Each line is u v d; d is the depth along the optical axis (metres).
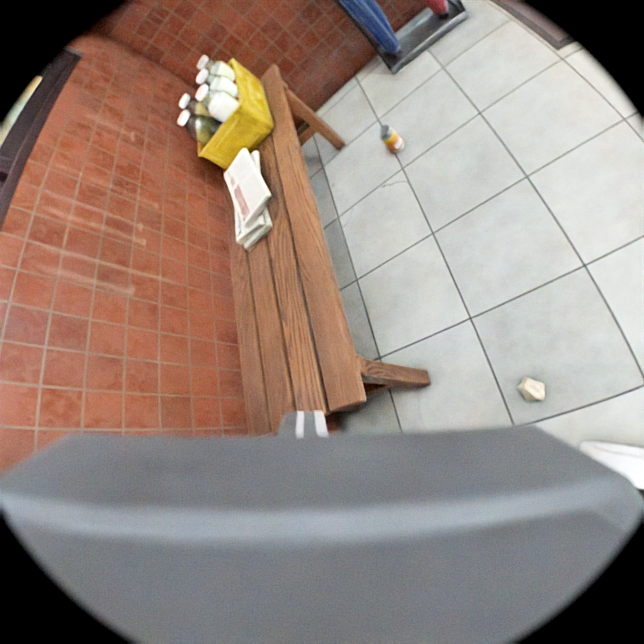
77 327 0.610
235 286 0.921
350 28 1.213
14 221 0.581
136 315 0.719
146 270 0.787
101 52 0.960
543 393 0.711
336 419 1.088
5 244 0.554
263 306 0.817
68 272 0.637
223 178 1.116
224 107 0.882
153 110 1.052
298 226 0.789
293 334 0.725
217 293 0.933
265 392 0.758
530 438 0.053
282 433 0.093
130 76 1.030
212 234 1.022
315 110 1.529
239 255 0.940
